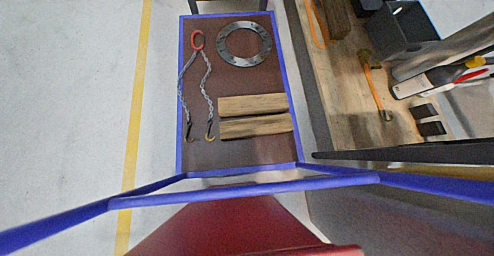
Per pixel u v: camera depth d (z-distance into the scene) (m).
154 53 0.946
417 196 0.316
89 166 0.751
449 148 0.273
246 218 0.284
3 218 0.683
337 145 0.590
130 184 0.730
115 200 0.214
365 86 0.666
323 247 0.162
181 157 0.551
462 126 0.841
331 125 0.614
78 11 1.033
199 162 0.548
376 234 0.342
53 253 0.649
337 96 0.650
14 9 1.029
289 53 0.962
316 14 0.777
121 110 0.837
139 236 0.672
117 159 0.763
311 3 0.799
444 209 0.244
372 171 0.240
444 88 0.564
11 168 0.743
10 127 0.800
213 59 0.673
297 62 0.943
